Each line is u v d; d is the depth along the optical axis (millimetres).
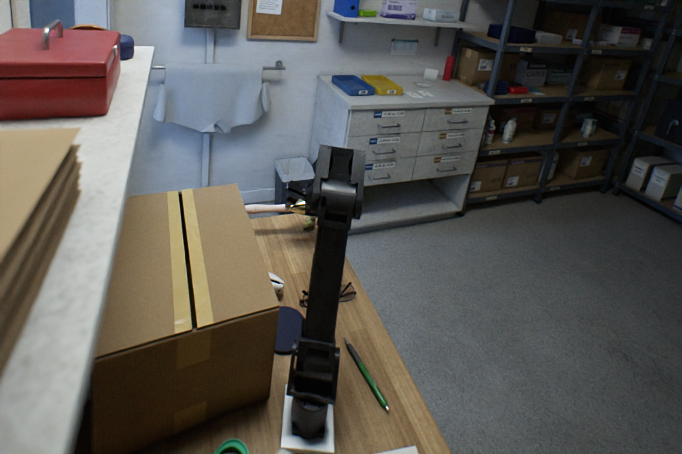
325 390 617
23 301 238
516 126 2894
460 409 1476
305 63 2407
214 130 2138
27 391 201
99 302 251
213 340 578
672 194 2945
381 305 1878
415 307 1888
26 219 240
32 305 242
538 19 2925
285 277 916
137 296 602
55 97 483
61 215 295
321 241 621
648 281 2259
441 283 2053
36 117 482
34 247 249
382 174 2219
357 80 2360
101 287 261
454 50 2736
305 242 1038
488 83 2503
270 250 996
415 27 2605
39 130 324
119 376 532
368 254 2206
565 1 2405
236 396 631
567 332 1856
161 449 588
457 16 2483
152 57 807
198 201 845
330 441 609
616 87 2987
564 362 1711
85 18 1725
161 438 593
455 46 2727
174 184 2345
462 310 1901
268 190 2566
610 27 2894
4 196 237
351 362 737
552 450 1398
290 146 2542
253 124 2407
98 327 247
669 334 1932
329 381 603
